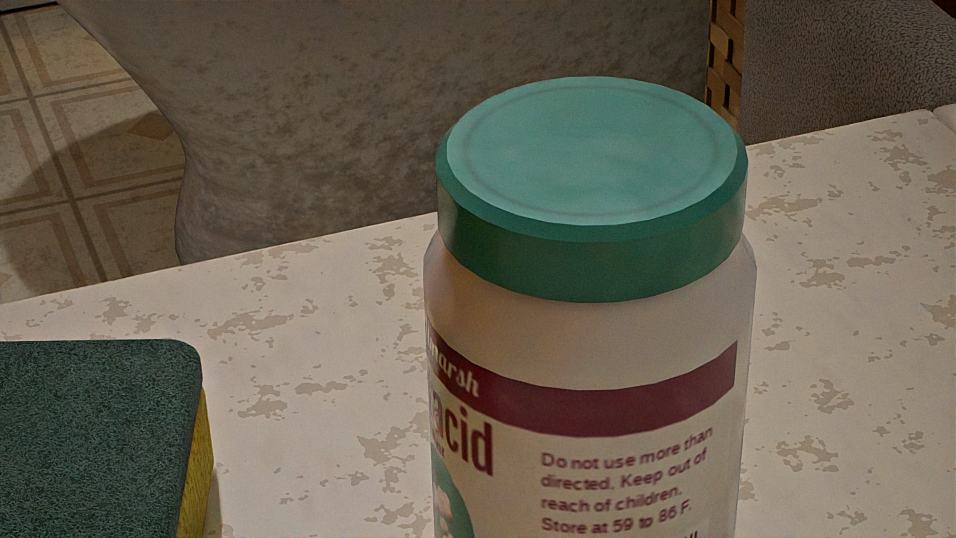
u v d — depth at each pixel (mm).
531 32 1796
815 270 510
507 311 350
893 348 484
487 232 342
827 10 1168
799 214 529
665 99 366
